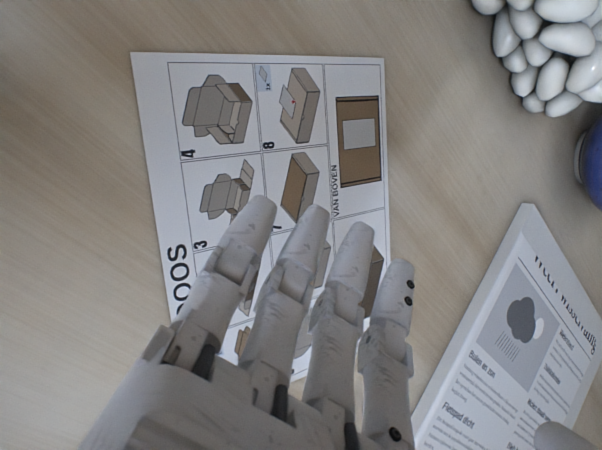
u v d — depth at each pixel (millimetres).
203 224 218
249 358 102
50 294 185
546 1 270
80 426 200
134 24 188
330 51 248
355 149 268
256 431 75
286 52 232
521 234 374
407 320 144
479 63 327
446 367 345
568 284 441
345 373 114
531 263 390
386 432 107
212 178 218
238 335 240
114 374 205
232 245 126
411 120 294
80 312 193
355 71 259
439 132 312
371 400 118
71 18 175
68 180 182
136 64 190
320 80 246
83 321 194
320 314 133
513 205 382
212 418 71
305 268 137
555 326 437
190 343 94
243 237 128
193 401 72
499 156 359
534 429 446
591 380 517
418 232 315
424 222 317
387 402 116
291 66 234
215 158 217
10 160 170
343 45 253
